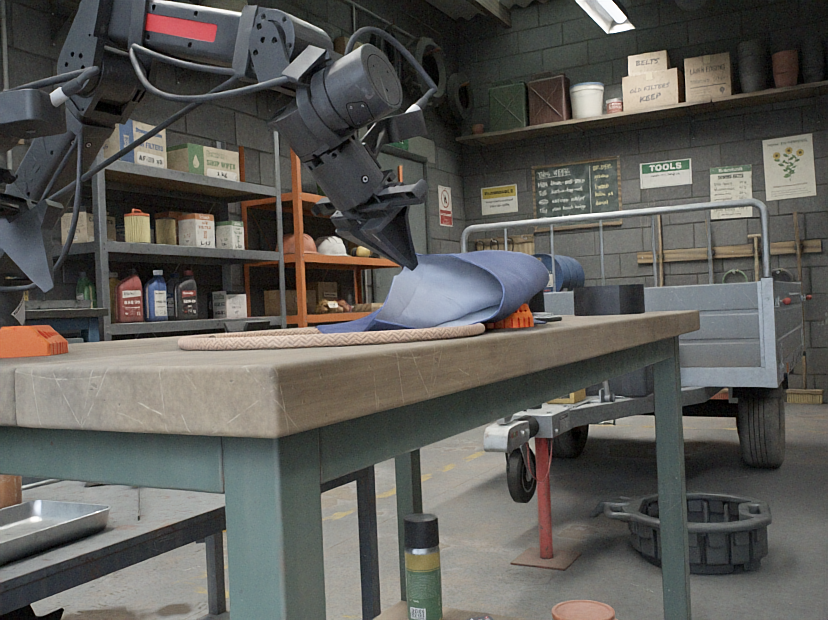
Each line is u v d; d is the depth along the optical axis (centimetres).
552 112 675.6
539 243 709.1
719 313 314.1
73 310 287.2
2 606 98.3
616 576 244.7
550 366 74.1
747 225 629.5
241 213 471.7
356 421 51.0
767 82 620.7
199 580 258.5
